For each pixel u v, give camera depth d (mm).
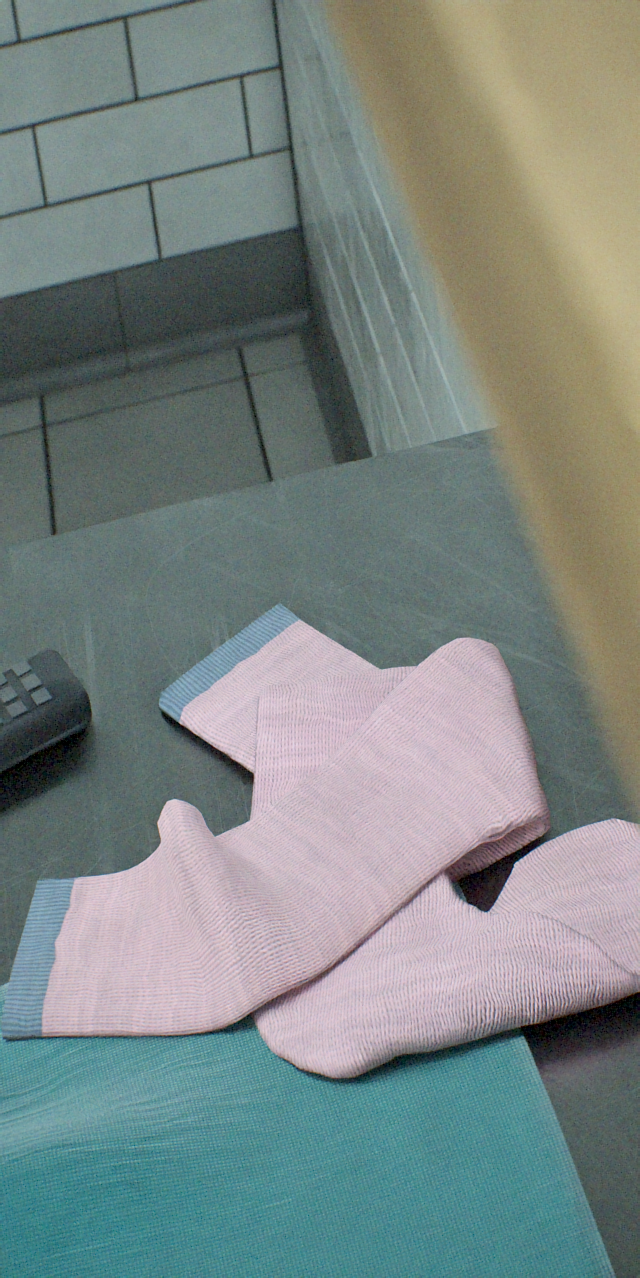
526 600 1099
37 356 3293
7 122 3129
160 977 925
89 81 3125
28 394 3300
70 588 1162
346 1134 860
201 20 3115
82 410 3247
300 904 925
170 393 3250
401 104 187
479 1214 822
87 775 1046
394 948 909
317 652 1079
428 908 925
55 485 3106
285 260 3296
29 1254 828
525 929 886
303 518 1179
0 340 3272
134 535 1190
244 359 3293
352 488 1194
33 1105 889
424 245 187
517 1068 872
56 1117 873
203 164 3209
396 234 2212
